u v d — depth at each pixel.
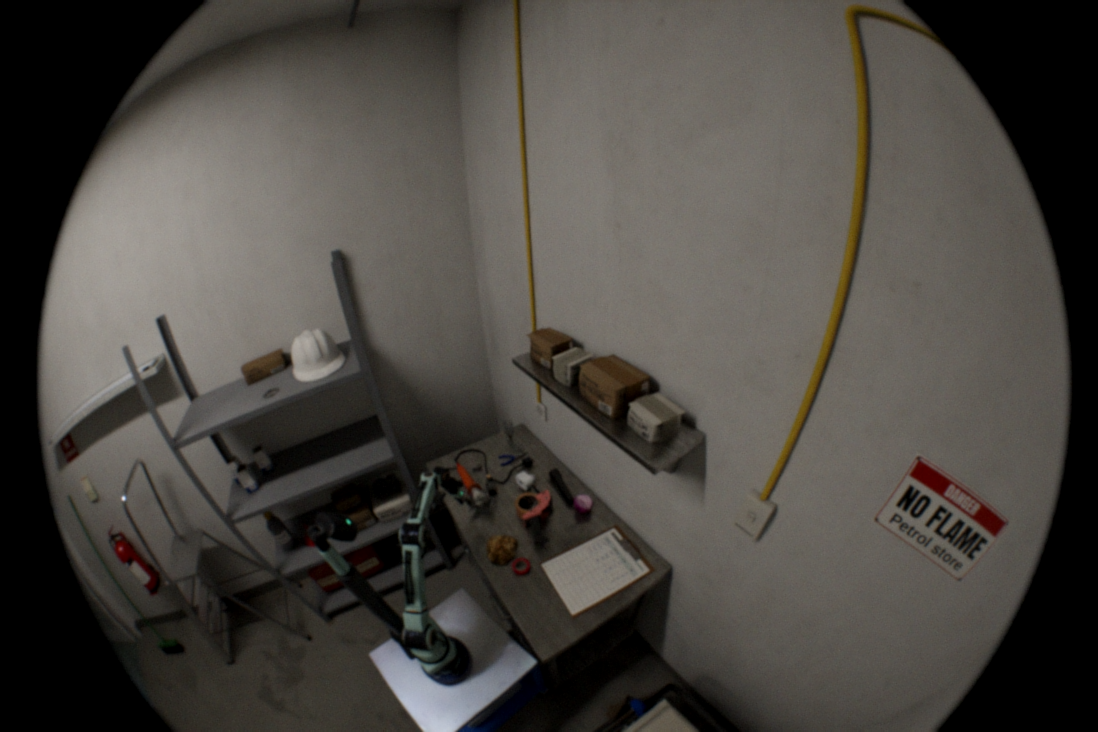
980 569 0.221
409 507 1.589
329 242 1.183
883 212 0.316
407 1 0.771
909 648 0.337
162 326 0.835
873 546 0.445
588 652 1.299
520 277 1.273
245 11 0.338
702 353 0.706
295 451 1.374
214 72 0.517
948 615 0.266
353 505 1.471
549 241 1.039
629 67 0.552
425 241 1.421
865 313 0.395
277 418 1.322
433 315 1.599
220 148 0.729
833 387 0.477
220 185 0.802
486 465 1.488
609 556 1.088
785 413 0.574
